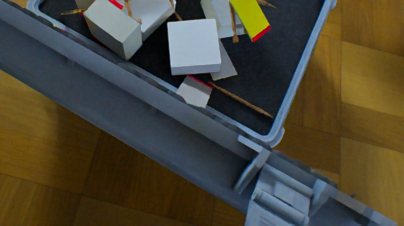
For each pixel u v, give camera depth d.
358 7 1.041
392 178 0.834
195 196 0.769
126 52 0.674
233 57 0.748
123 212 0.739
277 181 0.259
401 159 0.857
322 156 0.838
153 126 0.290
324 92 0.910
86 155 0.780
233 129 0.295
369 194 0.812
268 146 0.306
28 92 0.825
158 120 0.290
